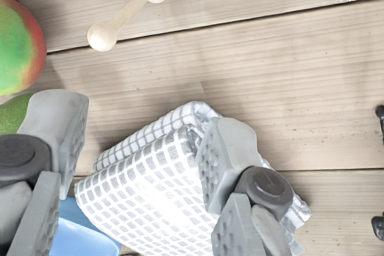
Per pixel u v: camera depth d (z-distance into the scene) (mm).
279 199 73
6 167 61
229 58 255
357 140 275
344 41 229
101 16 256
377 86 244
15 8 232
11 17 223
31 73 231
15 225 56
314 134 281
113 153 311
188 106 260
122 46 268
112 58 277
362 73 240
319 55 239
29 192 58
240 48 248
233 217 70
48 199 59
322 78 249
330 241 360
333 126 272
